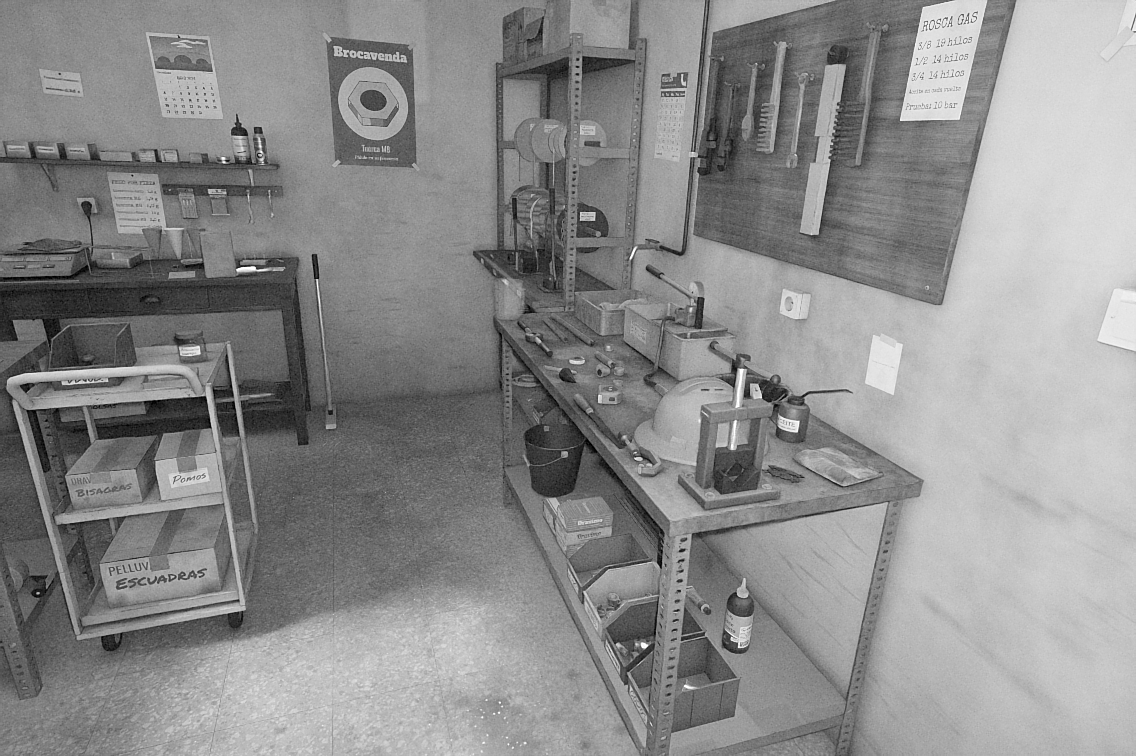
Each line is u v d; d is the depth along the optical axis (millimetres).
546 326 2563
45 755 1761
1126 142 1059
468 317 4062
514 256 3522
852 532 1704
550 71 3536
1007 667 1326
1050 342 1190
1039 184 1188
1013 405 1264
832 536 1777
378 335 3927
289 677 2012
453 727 1859
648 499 1377
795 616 1963
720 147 2044
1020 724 1313
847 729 1744
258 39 3268
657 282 2640
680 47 2328
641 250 2759
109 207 3310
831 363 1723
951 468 1405
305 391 3724
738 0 1986
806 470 1499
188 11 3151
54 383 1855
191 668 2038
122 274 3089
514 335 2435
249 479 2382
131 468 1934
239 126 3270
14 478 3078
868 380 1606
